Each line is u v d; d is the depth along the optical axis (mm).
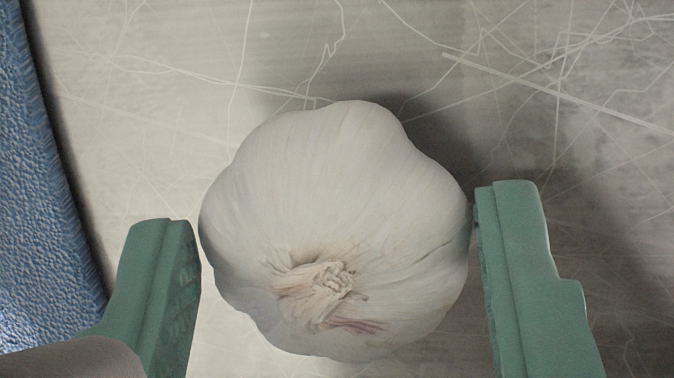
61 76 268
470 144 248
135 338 202
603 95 236
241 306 237
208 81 259
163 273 219
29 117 269
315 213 221
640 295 253
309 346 232
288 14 246
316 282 214
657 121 235
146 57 260
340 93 251
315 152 224
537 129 243
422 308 228
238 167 229
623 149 240
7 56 263
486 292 206
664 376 260
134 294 214
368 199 223
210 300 285
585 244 251
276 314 227
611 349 261
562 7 230
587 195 246
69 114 272
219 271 234
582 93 237
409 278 223
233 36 252
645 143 238
